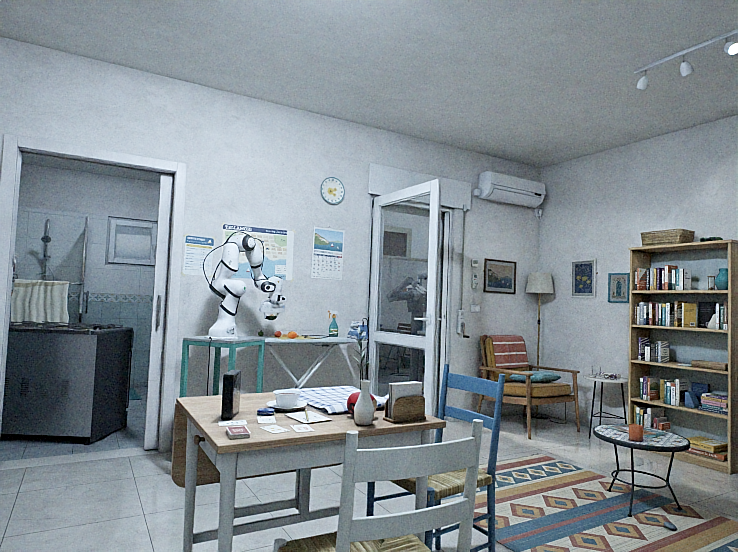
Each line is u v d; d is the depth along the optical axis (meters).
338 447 1.609
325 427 1.612
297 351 4.204
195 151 3.826
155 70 3.636
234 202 3.967
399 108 4.166
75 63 3.438
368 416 1.650
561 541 2.485
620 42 3.016
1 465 3.259
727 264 4.002
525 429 4.782
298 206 4.240
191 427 1.881
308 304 4.265
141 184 6.282
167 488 2.980
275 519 2.088
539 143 4.908
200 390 3.801
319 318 4.313
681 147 4.390
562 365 5.337
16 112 3.263
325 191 4.363
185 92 3.799
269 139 4.126
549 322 5.519
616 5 2.655
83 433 3.740
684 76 3.415
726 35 2.866
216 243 3.889
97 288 6.009
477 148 5.137
